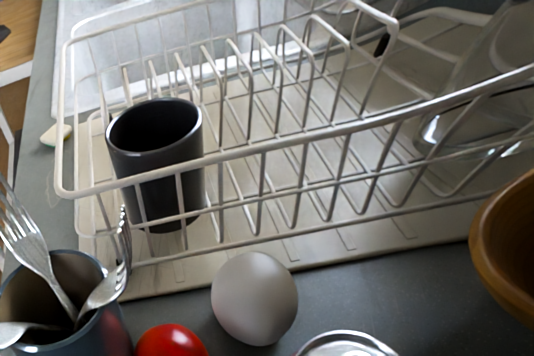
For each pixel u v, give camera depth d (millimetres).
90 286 322
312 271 350
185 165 291
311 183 376
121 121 373
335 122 413
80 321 281
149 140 397
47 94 726
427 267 316
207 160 287
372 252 334
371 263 334
